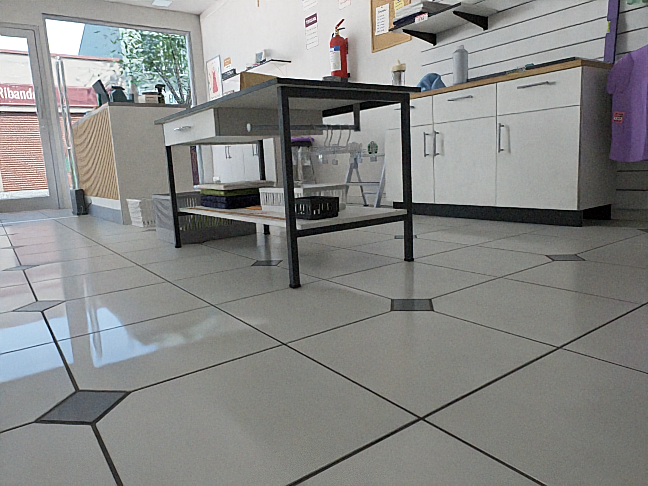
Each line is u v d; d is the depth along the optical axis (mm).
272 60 4762
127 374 920
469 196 2796
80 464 642
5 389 884
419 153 3068
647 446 615
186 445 671
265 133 1929
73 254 2370
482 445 634
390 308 1241
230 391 826
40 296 1564
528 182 2482
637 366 838
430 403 750
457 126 2799
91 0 5791
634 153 2201
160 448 668
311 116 2052
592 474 568
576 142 2257
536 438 644
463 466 594
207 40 6477
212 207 2297
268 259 1974
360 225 1624
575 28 2578
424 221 2884
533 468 583
